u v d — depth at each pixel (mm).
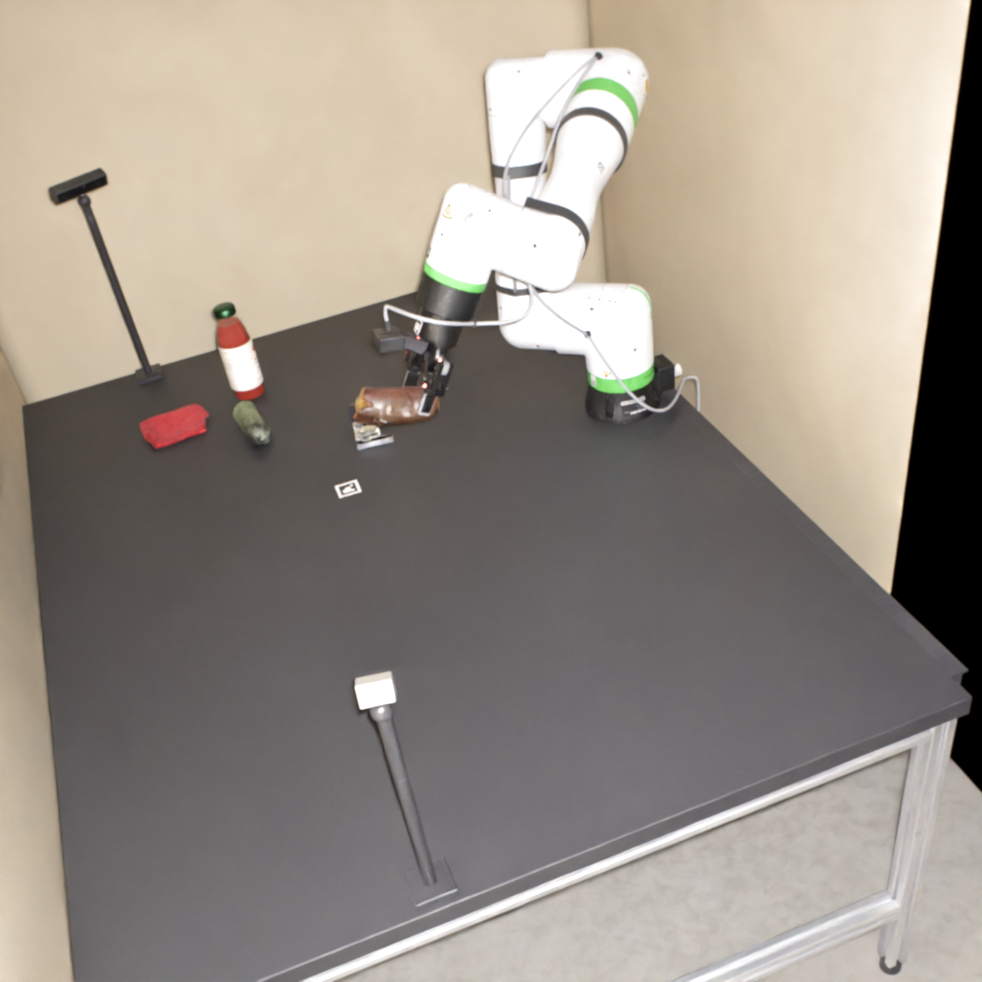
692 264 2930
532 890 1554
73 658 1954
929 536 2278
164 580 2086
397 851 1557
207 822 1640
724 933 2231
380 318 2761
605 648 1801
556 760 1641
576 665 1781
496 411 2373
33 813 1925
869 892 2257
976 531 2122
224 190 3022
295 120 2976
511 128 2022
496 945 2278
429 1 2911
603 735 1665
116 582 2101
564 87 1944
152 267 3080
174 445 2441
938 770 1738
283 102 2939
